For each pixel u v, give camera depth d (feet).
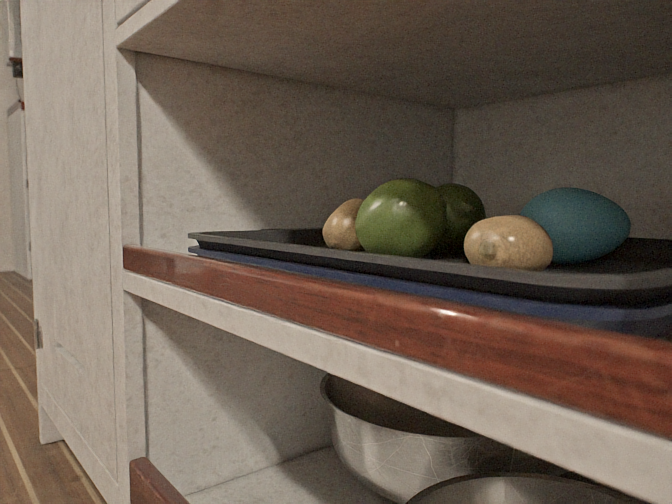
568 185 2.171
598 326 0.692
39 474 2.585
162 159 1.731
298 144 2.052
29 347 4.848
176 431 1.829
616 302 0.697
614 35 1.451
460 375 0.655
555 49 1.584
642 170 1.951
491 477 1.431
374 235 1.276
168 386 1.799
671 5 1.232
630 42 1.512
